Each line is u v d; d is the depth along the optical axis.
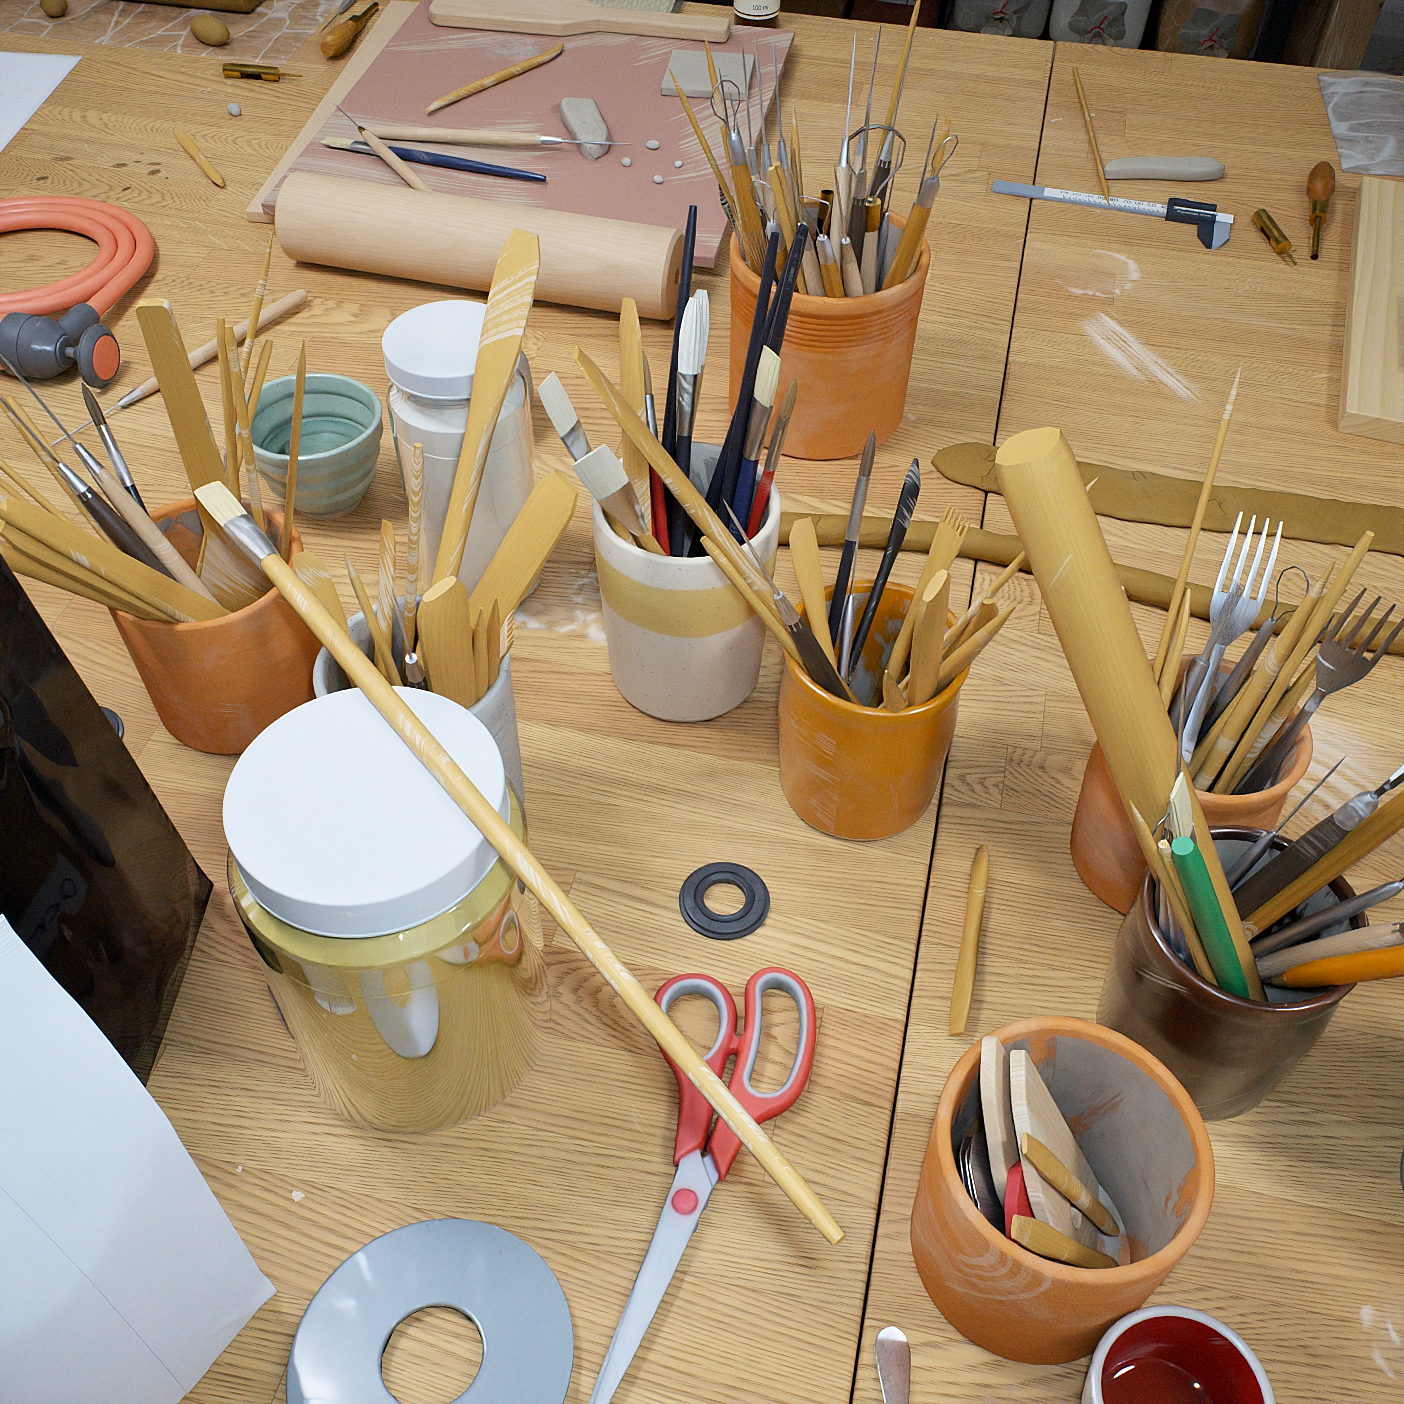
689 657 0.723
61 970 0.551
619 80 1.240
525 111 1.200
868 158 1.193
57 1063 0.416
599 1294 0.567
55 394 0.961
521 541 0.632
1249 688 0.637
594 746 0.758
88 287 1.013
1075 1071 0.554
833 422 0.898
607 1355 0.547
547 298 1.023
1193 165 1.164
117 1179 0.441
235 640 0.687
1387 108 1.257
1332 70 1.309
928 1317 0.563
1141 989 0.579
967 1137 0.534
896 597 0.693
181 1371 0.525
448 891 0.501
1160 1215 0.538
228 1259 0.522
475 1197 0.593
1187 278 1.073
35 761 0.533
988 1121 0.518
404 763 0.527
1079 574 0.483
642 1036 0.644
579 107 1.173
